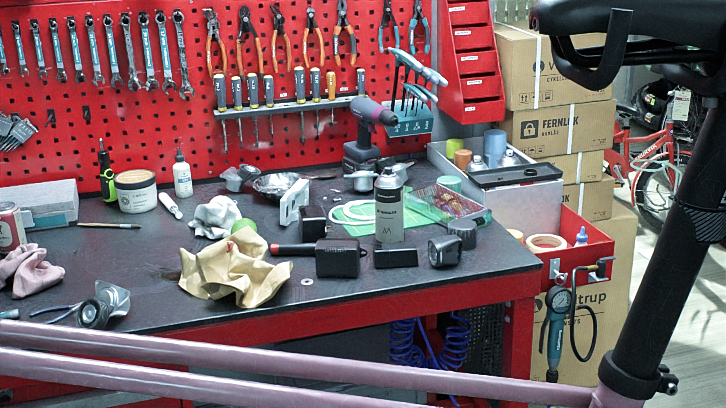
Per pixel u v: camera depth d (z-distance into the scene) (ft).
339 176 7.152
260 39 6.783
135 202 6.427
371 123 6.855
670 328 1.667
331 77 6.954
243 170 6.704
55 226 6.224
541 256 5.719
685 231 1.591
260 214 6.380
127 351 1.583
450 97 7.152
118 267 5.559
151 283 5.318
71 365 1.467
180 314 4.920
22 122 6.427
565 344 8.647
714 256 11.950
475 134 7.774
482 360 7.810
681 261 1.607
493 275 5.355
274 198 6.525
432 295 5.286
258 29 6.747
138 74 6.605
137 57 6.552
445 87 7.240
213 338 4.941
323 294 5.106
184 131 6.892
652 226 13.037
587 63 1.415
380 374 1.717
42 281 5.211
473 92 6.987
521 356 5.766
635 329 1.685
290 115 7.109
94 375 1.471
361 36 7.024
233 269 5.030
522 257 5.517
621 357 1.715
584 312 8.541
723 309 10.492
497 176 6.587
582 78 1.413
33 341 1.538
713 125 1.534
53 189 6.430
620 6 1.366
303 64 6.970
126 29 6.331
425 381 1.742
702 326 10.115
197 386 1.512
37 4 6.210
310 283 5.237
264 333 5.031
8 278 5.387
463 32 6.968
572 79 1.463
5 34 6.205
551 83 7.355
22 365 1.445
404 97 7.139
